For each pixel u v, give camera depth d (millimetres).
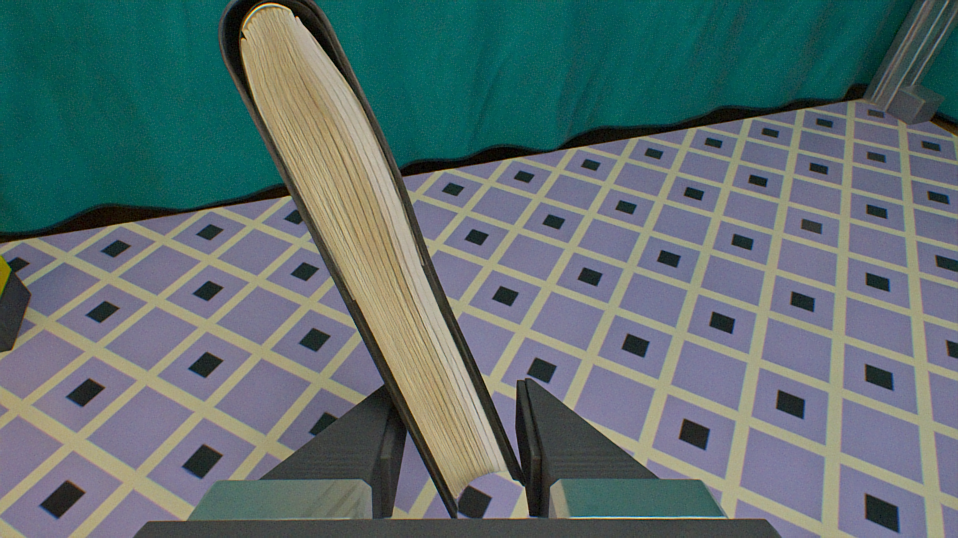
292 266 549
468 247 573
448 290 529
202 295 519
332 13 522
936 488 398
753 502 388
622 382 457
